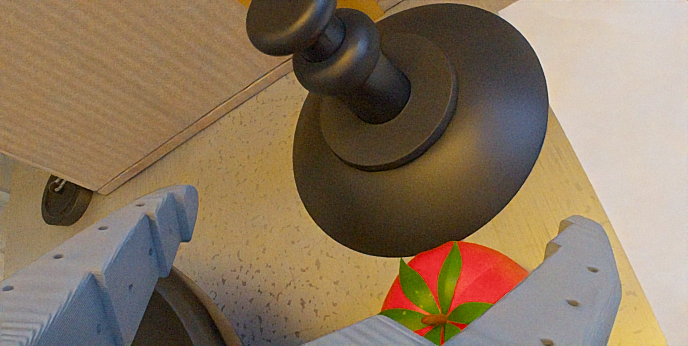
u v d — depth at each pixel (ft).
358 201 0.742
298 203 0.857
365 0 0.867
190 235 0.357
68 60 0.817
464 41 0.735
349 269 0.767
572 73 0.690
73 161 1.022
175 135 1.040
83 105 0.906
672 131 0.598
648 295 0.554
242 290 0.855
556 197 0.648
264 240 0.867
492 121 0.680
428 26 0.776
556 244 0.275
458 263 0.542
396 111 0.711
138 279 0.296
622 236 0.590
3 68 0.792
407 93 0.714
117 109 0.937
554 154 0.668
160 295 0.629
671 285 0.545
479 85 0.696
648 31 0.652
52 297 0.229
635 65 0.648
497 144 0.675
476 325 0.213
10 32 0.742
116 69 0.860
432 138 0.683
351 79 0.612
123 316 0.273
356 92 0.657
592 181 0.630
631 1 0.678
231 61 0.912
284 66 0.953
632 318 0.556
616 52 0.667
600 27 0.690
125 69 0.865
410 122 0.700
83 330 0.240
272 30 0.552
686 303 0.531
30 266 0.254
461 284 0.535
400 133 0.703
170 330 0.706
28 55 0.786
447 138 0.688
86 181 1.084
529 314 0.220
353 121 0.750
